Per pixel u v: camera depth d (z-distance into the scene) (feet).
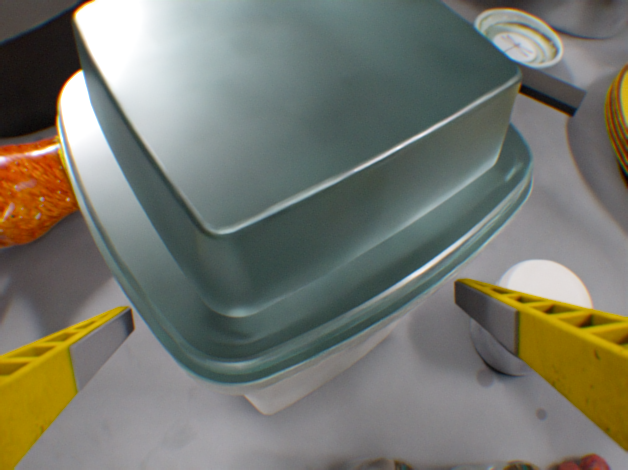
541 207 1.198
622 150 1.197
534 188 1.228
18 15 0.995
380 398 0.940
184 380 0.941
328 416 0.918
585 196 1.224
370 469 0.632
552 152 1.299
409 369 0.972
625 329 0.258
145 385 0.931
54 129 1.269
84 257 1.071
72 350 0.317
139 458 0.858
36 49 1.050
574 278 0.876
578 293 0.852
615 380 0.219
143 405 0.910
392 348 0.994
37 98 1.161
